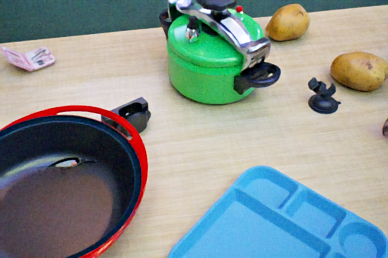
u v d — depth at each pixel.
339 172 0.940
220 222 0.860
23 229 0.856
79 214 0.878
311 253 0.809
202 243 0.830
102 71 1.192
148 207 0.891
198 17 1.080
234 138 1.015
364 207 0.877
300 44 1.256
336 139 1.005
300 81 1.146
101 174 0.943
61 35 2.098
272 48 1.246
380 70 1.077
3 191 0.918
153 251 0.823
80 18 2.067
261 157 0.974
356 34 1.283
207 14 1.061
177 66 1.070
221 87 1.049
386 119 1.044
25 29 2.060
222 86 1.047
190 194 0.911
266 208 0.861
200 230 0.839
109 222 0.863
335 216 0.858
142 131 1.033
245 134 1.022
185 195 0.909
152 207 0.891
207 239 0.835
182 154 0.985
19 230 0.855
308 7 2.189
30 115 0.966
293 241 0.827
